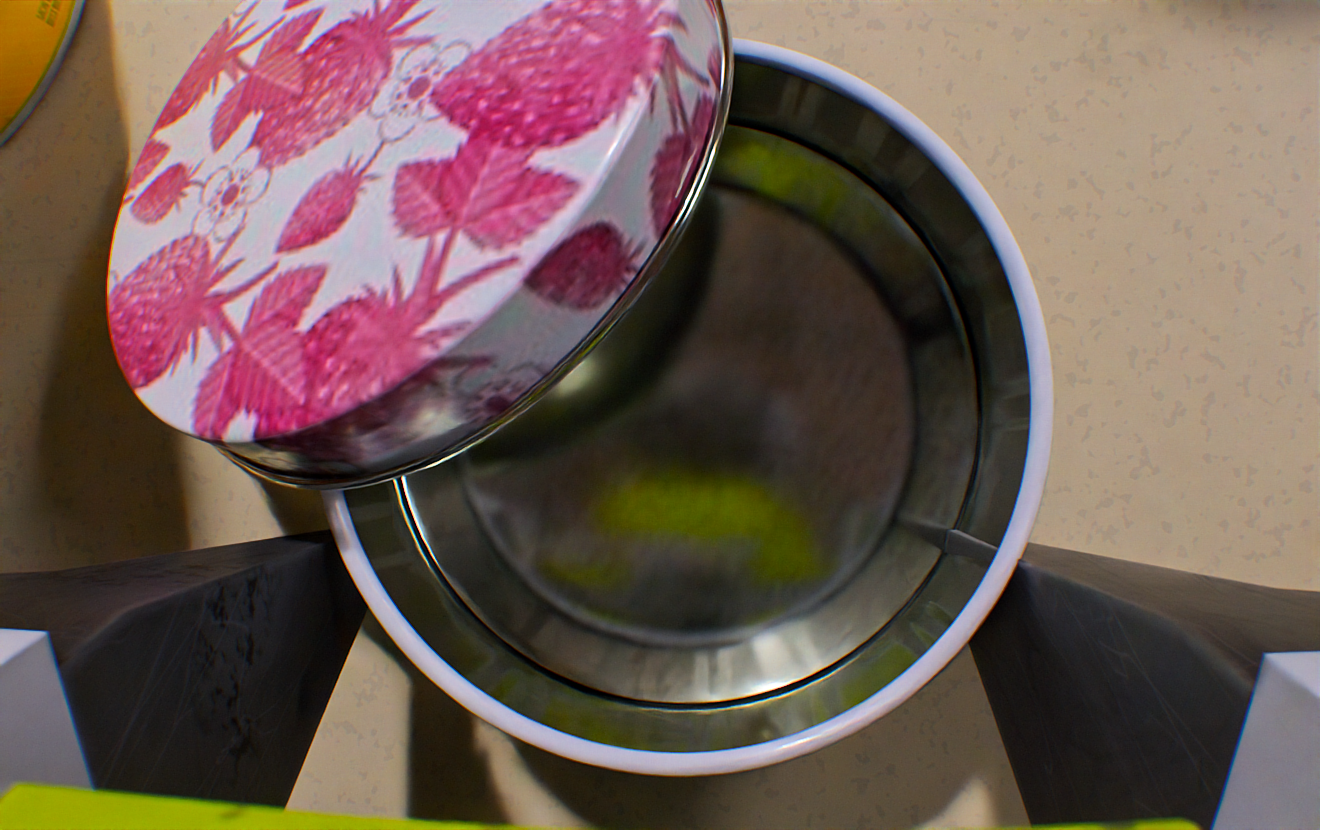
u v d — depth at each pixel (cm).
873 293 10.8
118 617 5.5
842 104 9.3
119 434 12.3
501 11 8.2
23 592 6.0
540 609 11.1
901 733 11.4
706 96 7.9
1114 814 6.1
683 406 11.0
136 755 5.6
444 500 11.2
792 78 9.3
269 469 9.2
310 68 9.4
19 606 5.6
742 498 10.9
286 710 8.1
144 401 8.6
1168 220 11.2
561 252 6.9
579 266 7.2
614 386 11.0
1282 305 11.1
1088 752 6.6
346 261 7.8
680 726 10.2
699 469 10.9
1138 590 6.6
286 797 8.0
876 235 10.9
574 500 11.1
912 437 10.8
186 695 6.3
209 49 10.8
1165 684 5.5
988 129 11.4
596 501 11.0
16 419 12.4
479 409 7.8
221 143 9.7
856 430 10.8
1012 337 9.4
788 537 10.9
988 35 11.4
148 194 10.1
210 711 6.6
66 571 6.9
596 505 11.0
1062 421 11.3
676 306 11.0
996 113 11.4
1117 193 11.3
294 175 8.7
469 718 11.9
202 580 6.8
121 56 12.4
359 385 7.2
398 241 7.6
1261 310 11.1
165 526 12.2
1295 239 11.1
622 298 7.7
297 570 8.4
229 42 10.6
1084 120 11.3
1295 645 5.0
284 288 8.1
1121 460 11.3
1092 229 11.3
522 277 6.9
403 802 11.9
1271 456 11.1
